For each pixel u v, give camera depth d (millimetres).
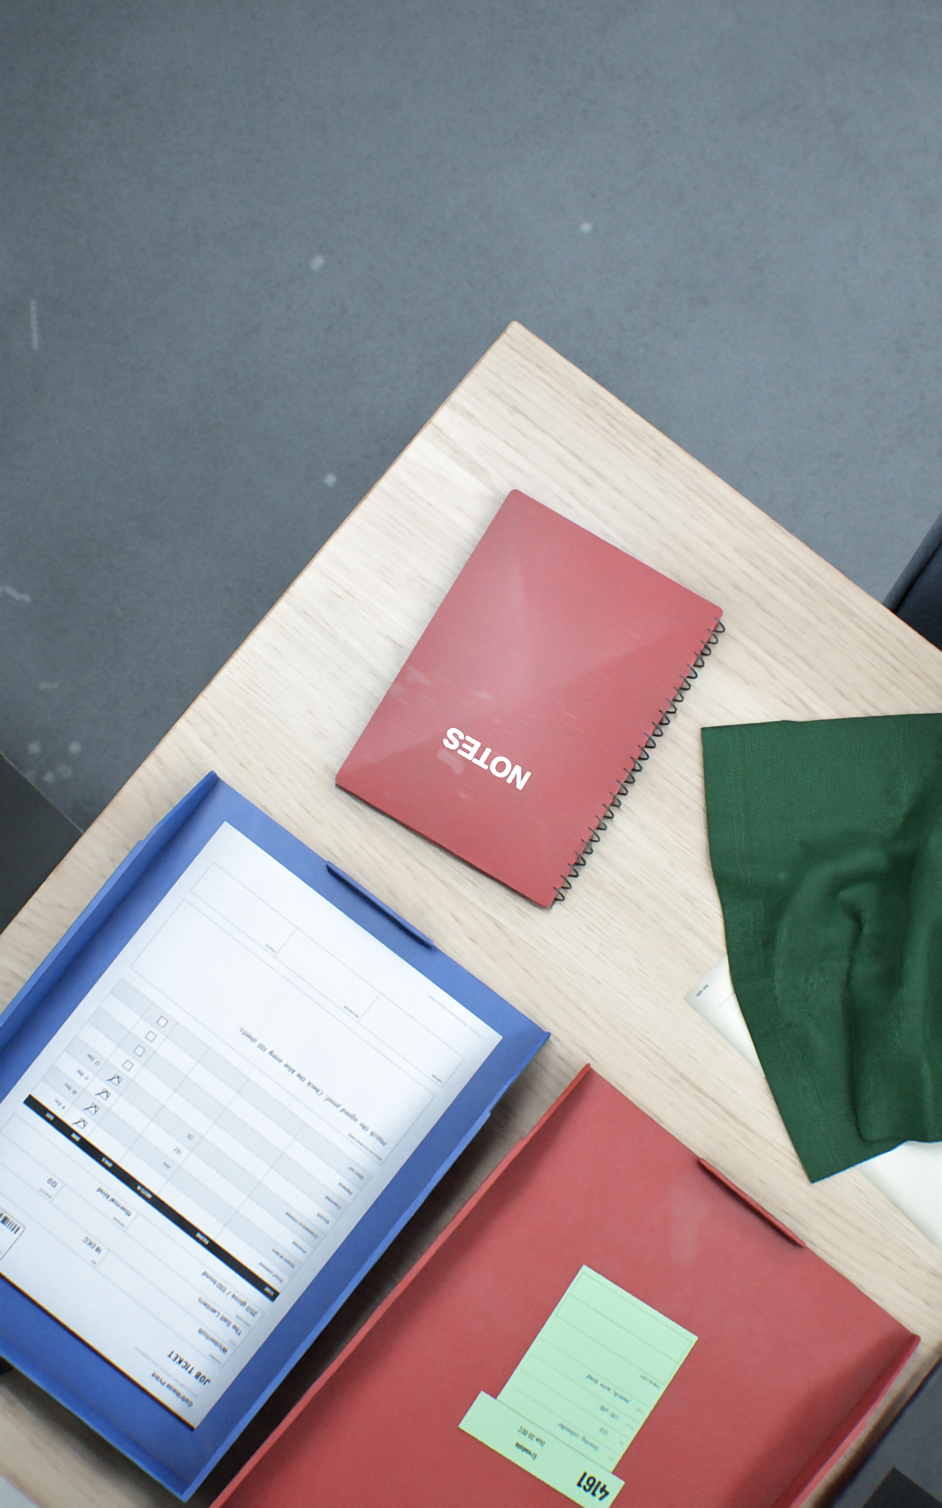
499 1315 1736
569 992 1770
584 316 2604
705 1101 1760
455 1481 1720
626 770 1779
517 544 1802
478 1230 1744
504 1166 1693
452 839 1773
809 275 2610
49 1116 1755
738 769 1788
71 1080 1758
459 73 2641
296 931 1772
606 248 2614
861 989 1753
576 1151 1751
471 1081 1758
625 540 1814
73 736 2545
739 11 2650
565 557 1800
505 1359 1732
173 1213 1745
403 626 1806
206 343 2601
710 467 2582
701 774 1791
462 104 2636
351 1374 1730
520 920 1777
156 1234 1743
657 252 2613
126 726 2547
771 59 2643
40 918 1778
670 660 1790
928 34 2646
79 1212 1745
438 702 1786
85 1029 1763
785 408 2590
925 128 2632
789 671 1801
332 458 2584
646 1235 1743
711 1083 1761
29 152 2630
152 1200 1747
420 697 1787
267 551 2571
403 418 2589
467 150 2629
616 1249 1742
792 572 1811
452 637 1793
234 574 2568
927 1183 1751
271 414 2590
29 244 2616
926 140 2630
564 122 2633
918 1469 1709
